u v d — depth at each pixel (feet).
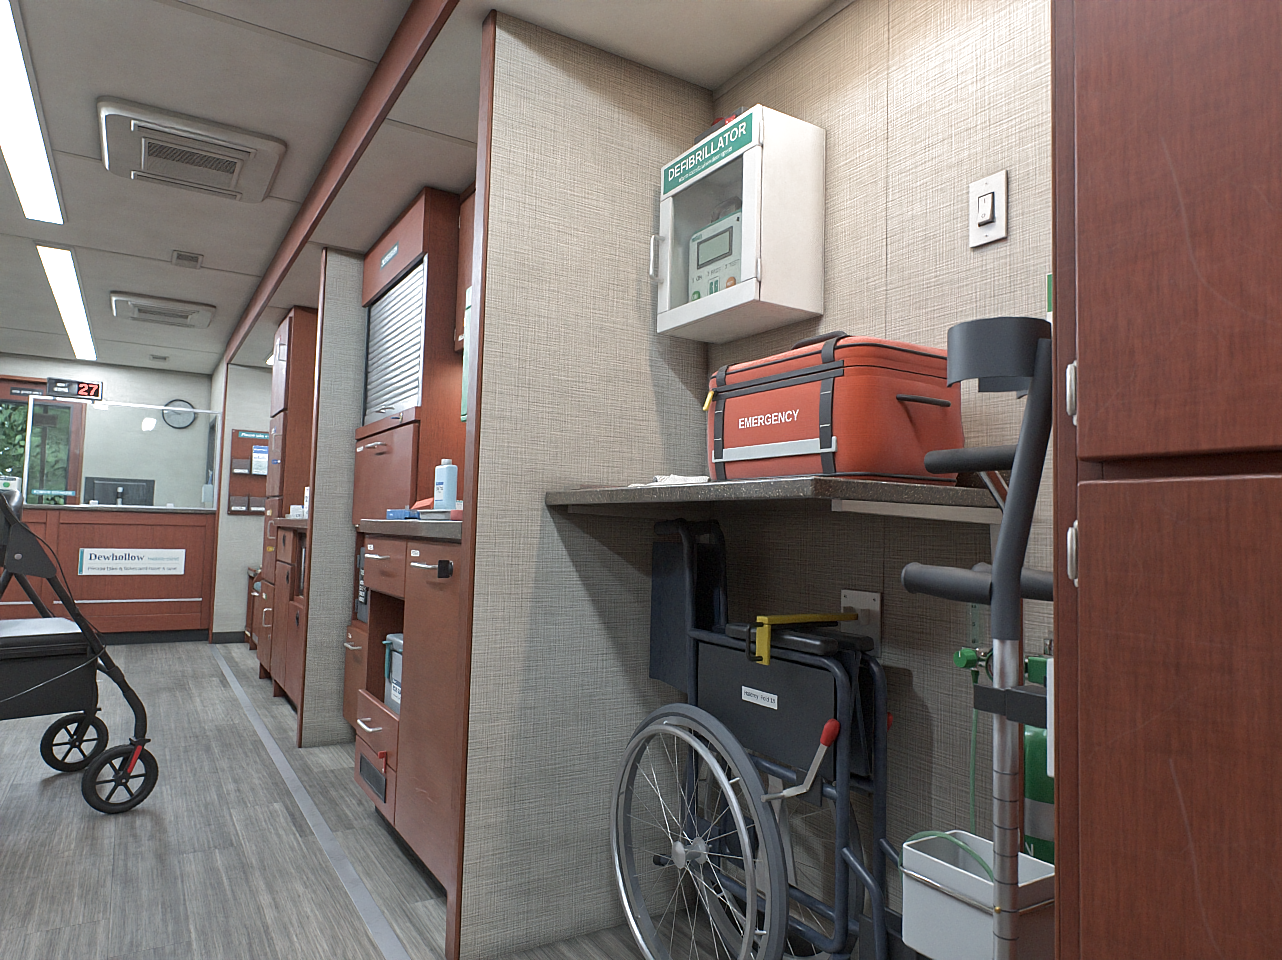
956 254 4.782
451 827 5.713
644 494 4.829
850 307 5.479
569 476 6.124
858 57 5.545
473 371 5.849
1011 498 2.568
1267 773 1.821
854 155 5.526
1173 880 1.970
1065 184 2.375
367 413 11.176
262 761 10.134
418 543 6.939
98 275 14.549
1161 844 1.997
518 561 5.884
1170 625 2.007
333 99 8.256
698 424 6.761
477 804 5.655
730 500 4.173
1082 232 2.253
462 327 8.917
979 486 4.497
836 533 5.473
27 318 17.911
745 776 4.765
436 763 6.233
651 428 6.520
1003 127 4.562
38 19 7.047
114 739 10.952
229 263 13.666
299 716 10.809
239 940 5.824
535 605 5.940
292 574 12.634
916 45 5.123
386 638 8.344
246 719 12.230
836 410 4.045
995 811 2.565
